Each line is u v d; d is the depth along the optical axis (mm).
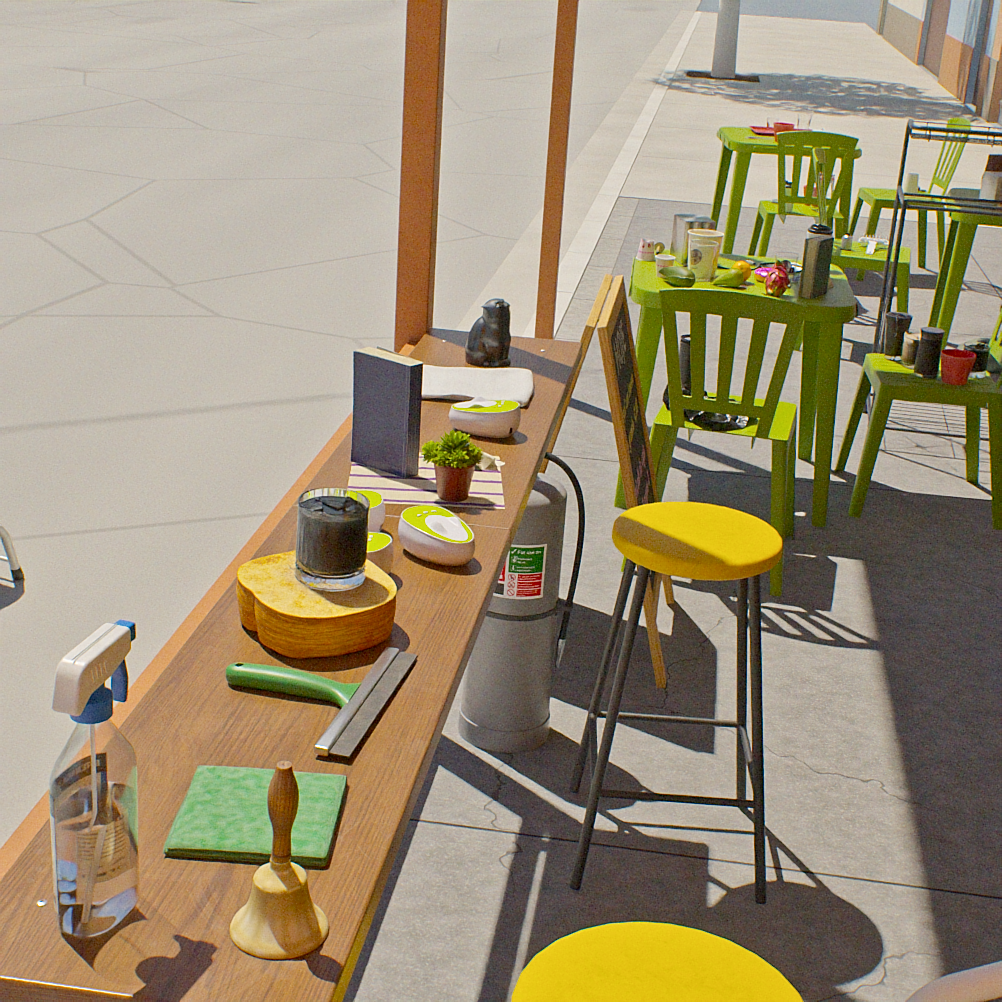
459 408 2583
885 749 3629
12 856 1455
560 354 3097
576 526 4830
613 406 3612
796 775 3492
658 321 4813
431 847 3136
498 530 2198
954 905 3061
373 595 1828
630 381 3993
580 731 3619
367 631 1805
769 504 5120
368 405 2378
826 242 4770
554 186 5857
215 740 1607
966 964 2888
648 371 4864
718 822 3289
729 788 3421
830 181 7666
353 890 1378
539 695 3491
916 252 9359
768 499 5165
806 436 5549
